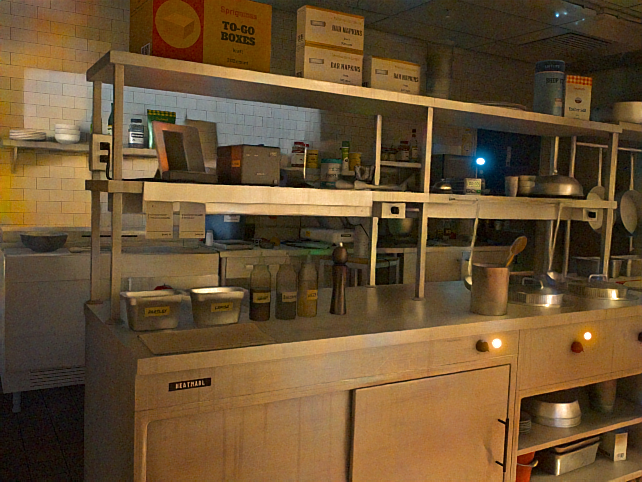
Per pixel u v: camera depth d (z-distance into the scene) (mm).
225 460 1604
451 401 1979
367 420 1807
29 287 3313
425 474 1946
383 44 5293
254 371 1596
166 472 1522
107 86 4151
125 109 4224
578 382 2307
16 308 3288
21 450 2934
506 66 6078
